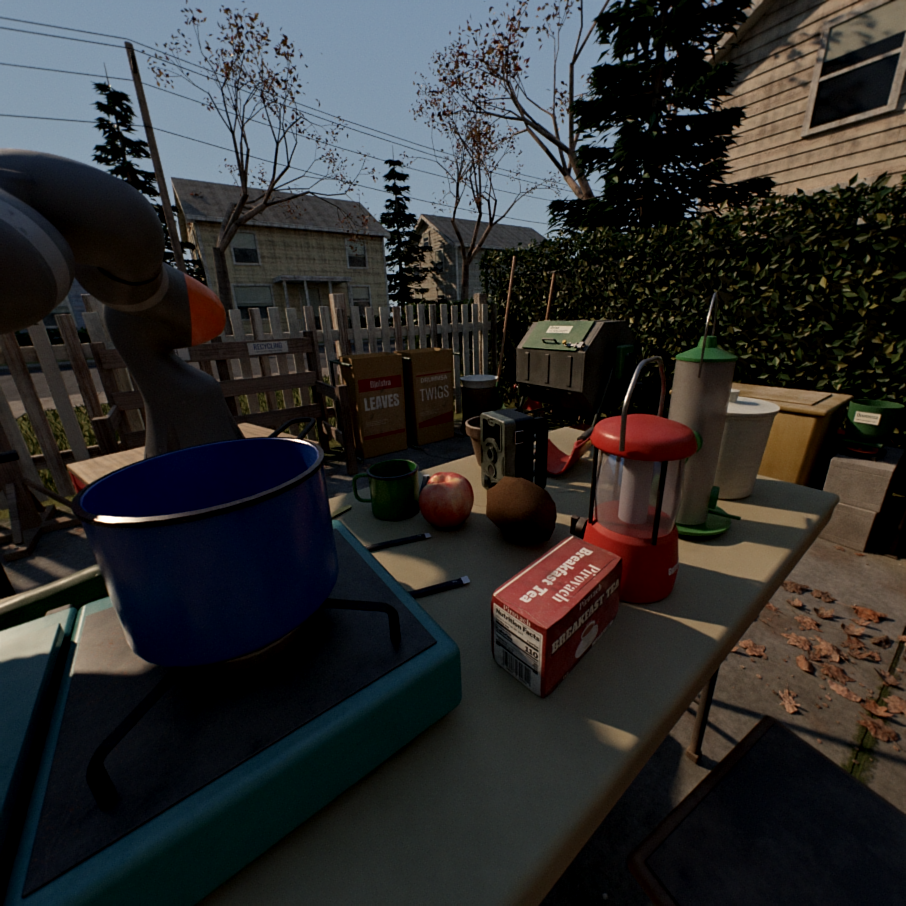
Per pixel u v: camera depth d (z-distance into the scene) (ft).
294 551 0.868
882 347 6.294
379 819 0.863
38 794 0.716
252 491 1.202
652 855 1.439
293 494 0.848
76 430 7.741
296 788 0.784
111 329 2.867
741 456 2.098
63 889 0.593
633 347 8.206
